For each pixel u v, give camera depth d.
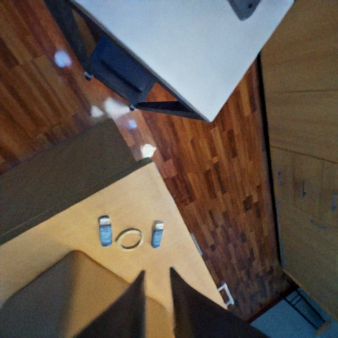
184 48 0.235
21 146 0.942
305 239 1.630
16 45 0.791
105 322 0.050
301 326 2.592
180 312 0.059
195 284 0.369
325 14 0.749
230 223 1.786
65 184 0.301
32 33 0.794
